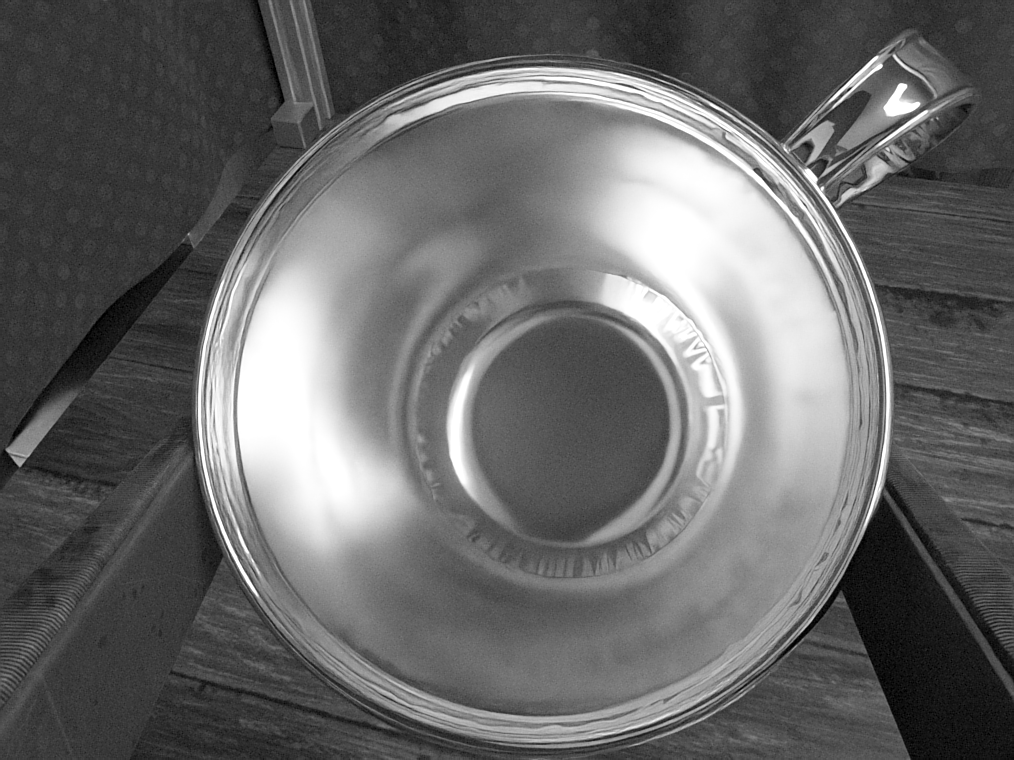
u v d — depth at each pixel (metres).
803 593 0.084
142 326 0.567
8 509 0.471
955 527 0.079
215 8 0.632
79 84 0.503
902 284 0.559
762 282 0.115
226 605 0.425
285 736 0.380
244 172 1.417
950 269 0.567
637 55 0.649
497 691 0.098
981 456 0.464
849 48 0.602
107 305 0.580
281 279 0.104
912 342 0.524
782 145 0.087
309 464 0.118
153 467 0.091
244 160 1.396
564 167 0.119
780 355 0.120
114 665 0.077
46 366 0.531
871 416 0.084
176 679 0.400
